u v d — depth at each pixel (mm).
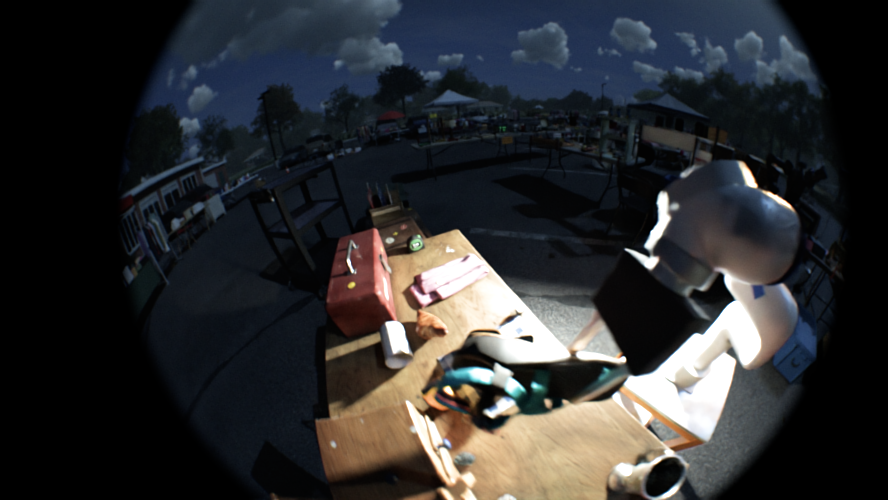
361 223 2714
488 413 325
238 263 1791
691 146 1439
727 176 93
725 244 85
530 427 289
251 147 44004
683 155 2845
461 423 306
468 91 32964
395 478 118
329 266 1590
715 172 103
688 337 110
